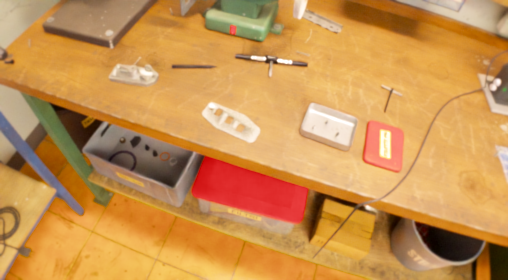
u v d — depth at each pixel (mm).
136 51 812
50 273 1272
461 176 641
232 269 1353
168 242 1405
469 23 937
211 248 1403
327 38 885
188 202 1264
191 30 872
